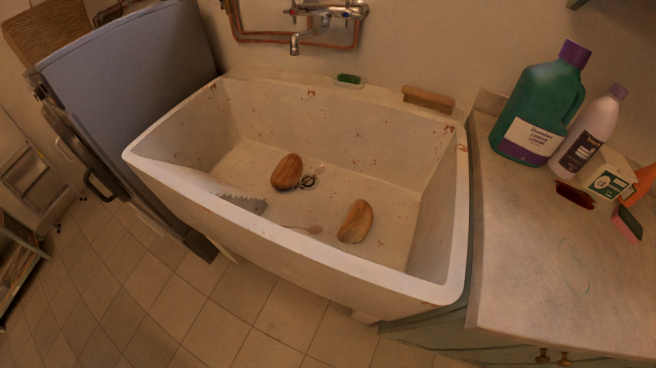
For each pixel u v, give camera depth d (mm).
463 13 406
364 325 962
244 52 752
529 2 307
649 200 335
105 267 1062
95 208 1358
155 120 612
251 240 401
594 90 339
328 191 774
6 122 695
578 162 340
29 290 822
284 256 382
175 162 663
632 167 358
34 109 888
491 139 445
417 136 607
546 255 281
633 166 354
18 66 660
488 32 409
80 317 824
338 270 312
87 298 910
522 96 331
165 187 430
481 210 354
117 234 1225
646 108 258
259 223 357
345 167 831
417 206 732
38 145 995
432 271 371
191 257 1165
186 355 825
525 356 376
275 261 455
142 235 1236
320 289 499
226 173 831
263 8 591
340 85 636
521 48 392
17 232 888
